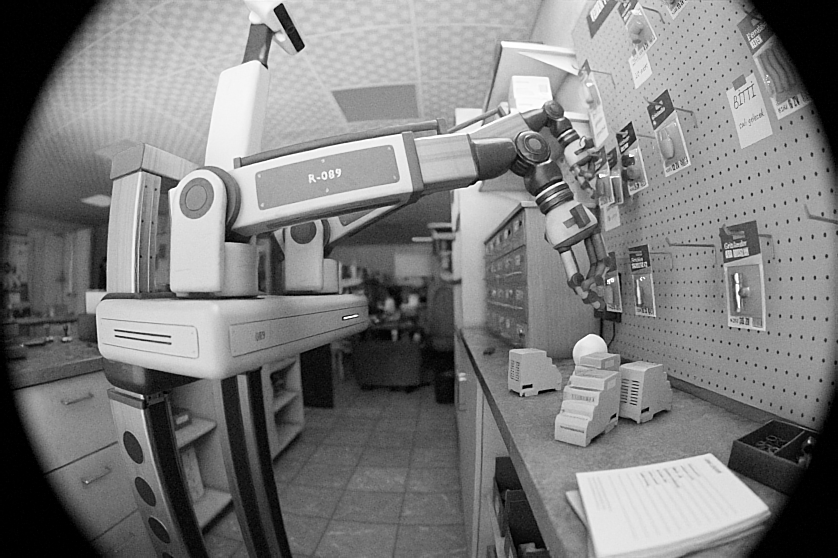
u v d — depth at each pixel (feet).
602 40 2.794
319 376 11.611
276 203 1.619
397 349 13.830
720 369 1.638
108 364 1.602
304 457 7.732
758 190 1.285
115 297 1.627
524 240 3.643
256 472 2.745
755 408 1.329
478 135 2.863
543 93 3.888
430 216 22.941
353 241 34.064
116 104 5.794
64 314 9.170
